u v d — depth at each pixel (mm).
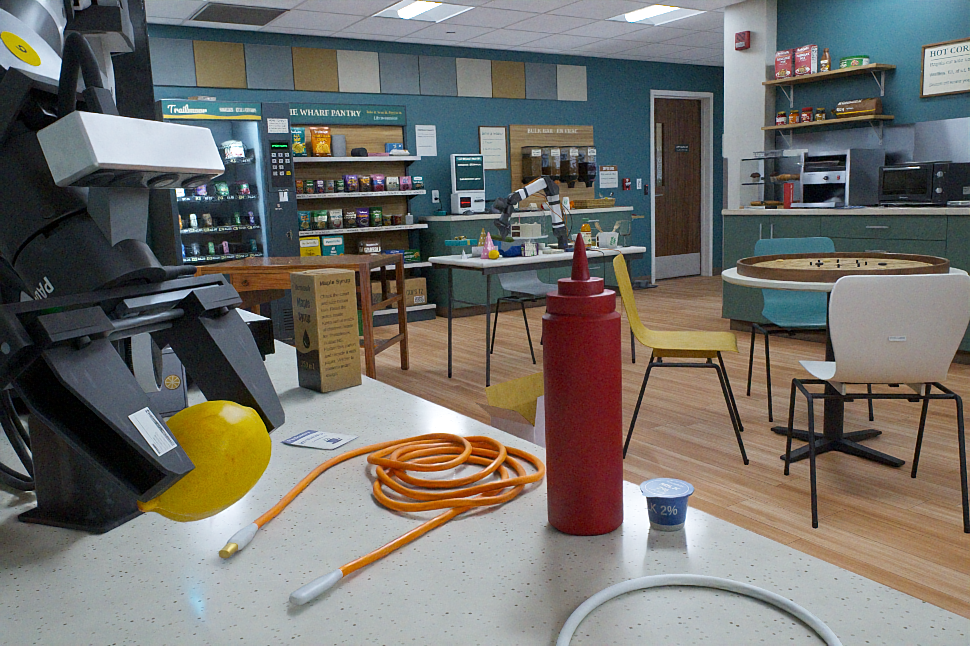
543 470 674
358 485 675
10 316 322
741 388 4362
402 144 7237
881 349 2464
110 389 342
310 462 739
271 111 5830
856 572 2270
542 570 510
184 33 6239
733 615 448
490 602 473
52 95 391
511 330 6493
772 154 5988
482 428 825
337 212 6726
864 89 5559
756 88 6154
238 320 447
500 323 6865
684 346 3253
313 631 449
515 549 542
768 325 3995
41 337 326
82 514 614
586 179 8381
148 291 399
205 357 421
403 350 5129
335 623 456
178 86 6258
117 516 616
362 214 6843
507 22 6580
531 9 6145
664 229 9456
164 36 6164
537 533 566
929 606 449
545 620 451
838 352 2497
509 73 7877
